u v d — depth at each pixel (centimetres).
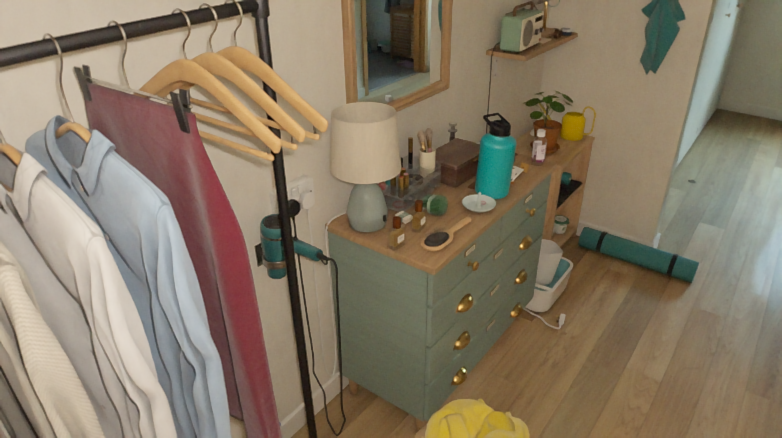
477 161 208.7
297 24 149.7
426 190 201.7
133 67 116.4
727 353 237.7
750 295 272.3
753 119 491.1
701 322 255.8
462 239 172.7
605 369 231.7
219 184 82.9
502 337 250.1
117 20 110.6
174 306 80.7
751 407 211.6
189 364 94.1
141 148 91.3
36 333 61.9
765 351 238.0
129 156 95.3
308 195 166.2
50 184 70.4
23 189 71.9
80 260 69.6
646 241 299.8
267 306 174.5
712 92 451.2
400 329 182.5
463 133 245.4
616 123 284.3
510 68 264.3
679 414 210.0
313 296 192.4
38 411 72.9
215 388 88.4
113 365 77.0
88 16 105.8
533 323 257.9
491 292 206.7
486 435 140.5
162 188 92.2
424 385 187.5
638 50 263.1
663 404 214.5
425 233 176.1
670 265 282.0
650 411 211.8
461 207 190.4
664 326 254.2
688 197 363.1
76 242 67.5
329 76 166.0
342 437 204.4
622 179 294.7
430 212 184.2
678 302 269.0
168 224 74.7
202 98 132.7
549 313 263.9
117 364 76.8
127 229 81.4
